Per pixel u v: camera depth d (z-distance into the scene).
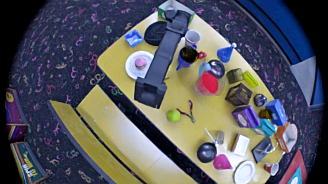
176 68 0.777
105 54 0.831
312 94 1.814
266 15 1.483
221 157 0.794
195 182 1.089
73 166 1.436
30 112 1.428
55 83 1.500
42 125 1.437
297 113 1.732
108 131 1.076
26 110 1.422
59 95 1.494
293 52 1.524
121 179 0.746
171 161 1.091
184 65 0.781
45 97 1.472
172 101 0.835
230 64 0.884
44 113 1.454
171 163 1.090
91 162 0.659
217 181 0.814
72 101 1.503
